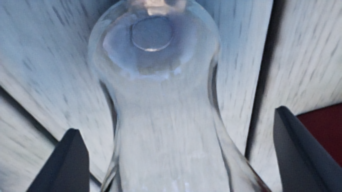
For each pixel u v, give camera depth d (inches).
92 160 9.06
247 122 8.62
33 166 8.77
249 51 6.07
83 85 6.15
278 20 5.84
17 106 6.84
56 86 6.05
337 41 6.26
